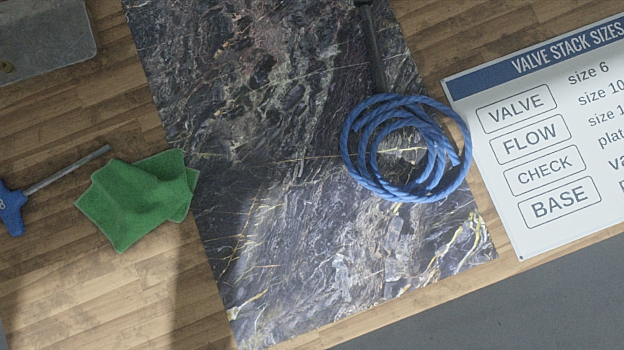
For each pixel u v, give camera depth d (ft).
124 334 2.758
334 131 2.942
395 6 3.074
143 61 3.018
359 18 3.059
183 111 2.966
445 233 2.842
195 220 2.859
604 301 5.538
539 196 2.869
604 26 3.039
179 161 2.858
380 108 2.857
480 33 3.043
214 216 2.862
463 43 3.033
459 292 2.790
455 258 2.818
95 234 2.850
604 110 2.952
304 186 2.889
